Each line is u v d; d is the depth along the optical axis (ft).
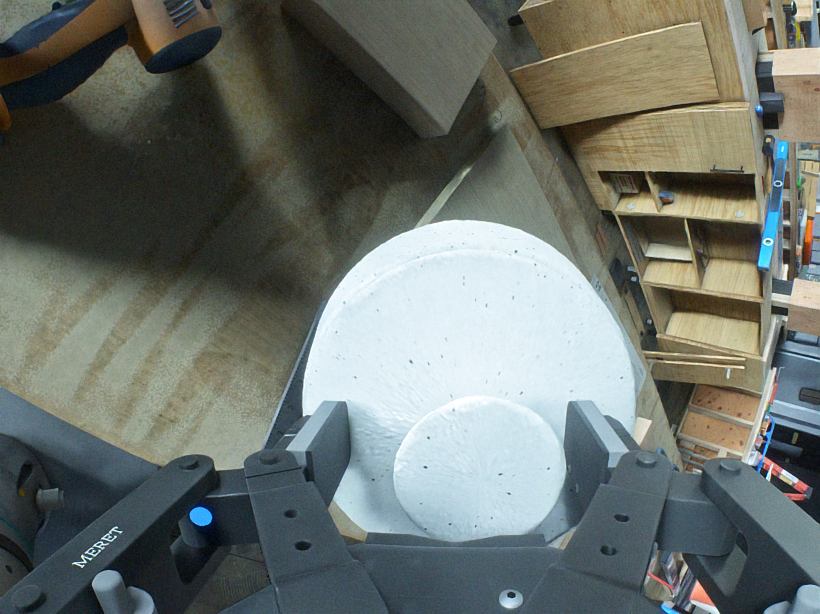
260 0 1.009
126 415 1.007
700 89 4.828
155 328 1.025
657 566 5.421
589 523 0.207
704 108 5.012
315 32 1.106
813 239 20.511
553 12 5.215
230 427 1.201
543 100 6.248
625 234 8.461
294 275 1.252
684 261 8.967
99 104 0.834
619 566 0.173
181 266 1.043
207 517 0.295
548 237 1.906
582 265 2.259
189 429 1.124
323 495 0.367
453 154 1.546
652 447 3.394
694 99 4.998
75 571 0.182
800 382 18.245
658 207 7.242
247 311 1.180
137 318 0.993
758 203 5.688
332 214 1.292
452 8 1.265
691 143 5.571
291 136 1.161
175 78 0.931
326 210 1.277
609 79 5.408
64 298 0.871
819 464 18.941
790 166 10.879
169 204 0.993
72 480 1.351
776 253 8.059
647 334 11.363
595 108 5.940
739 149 5.106
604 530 0.200
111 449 1.439
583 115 6.152
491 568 0.207
